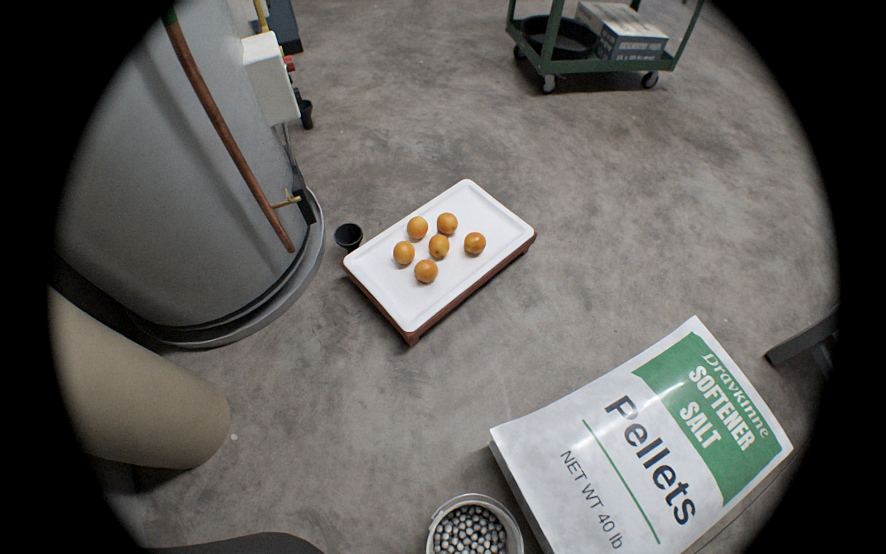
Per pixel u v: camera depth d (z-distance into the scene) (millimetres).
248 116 696
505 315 1052
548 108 1571
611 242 1196
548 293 1092
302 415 899
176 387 691
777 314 1071
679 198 1315
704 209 1293
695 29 2251
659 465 583
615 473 584
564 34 1663
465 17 2052
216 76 573
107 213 535
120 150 479
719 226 1253
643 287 1111
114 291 729
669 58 1561
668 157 1436
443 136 1449
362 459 852
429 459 856
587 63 1468
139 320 1005
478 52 1818
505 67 1744
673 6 2482
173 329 929
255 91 720
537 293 1092
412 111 1532
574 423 642
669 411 632
